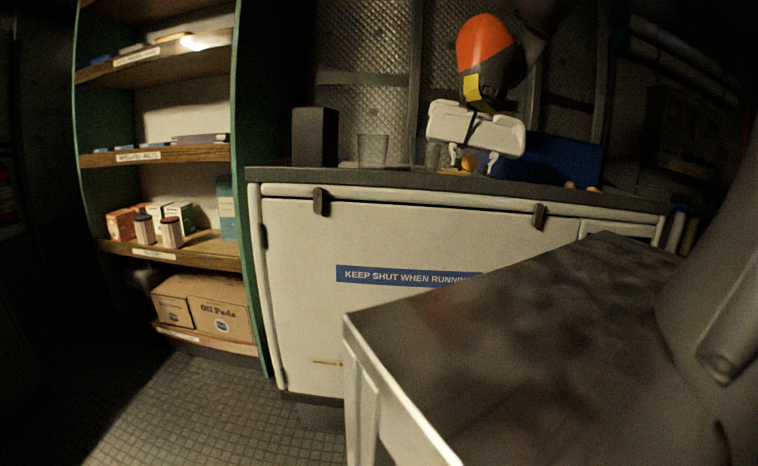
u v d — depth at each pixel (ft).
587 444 0.188
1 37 1.353
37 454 1.085
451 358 0.331
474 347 0.351
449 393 0.275
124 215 2.888
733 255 0.220
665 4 2.390
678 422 0.174
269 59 2.635
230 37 1.939
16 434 1.094
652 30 2.235
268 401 2.821
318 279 1.785
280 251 1.731
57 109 2.811
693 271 0.310
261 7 2.187
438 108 1.643
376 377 0.325
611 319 0.393
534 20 1.263
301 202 1.625
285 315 1.894
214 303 3.017
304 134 1.783
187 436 2.110
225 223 3.202
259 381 3.098
